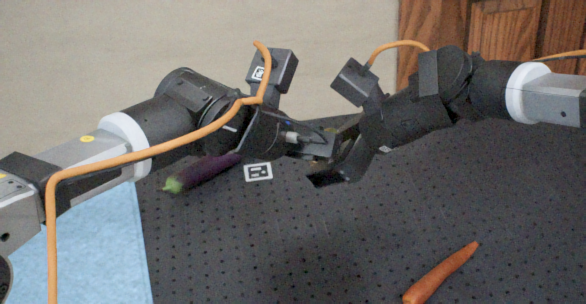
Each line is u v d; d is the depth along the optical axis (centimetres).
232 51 142.5
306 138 69.7
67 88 141.1
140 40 137.8
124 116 54.5
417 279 101.4
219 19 138.0
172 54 140.6
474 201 115.0
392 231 110.2
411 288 96.5
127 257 108.2
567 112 59.1
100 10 132.9
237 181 123.2
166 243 110.9
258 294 100.8
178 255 108.5
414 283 100.8
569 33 166.1
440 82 69.7
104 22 134.4
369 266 104.1
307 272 104.4
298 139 70.1
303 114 154.1
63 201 49.7
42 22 132.4
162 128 55.4
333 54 146.8
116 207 118.5
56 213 49.6
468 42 164.1
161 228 114.0
